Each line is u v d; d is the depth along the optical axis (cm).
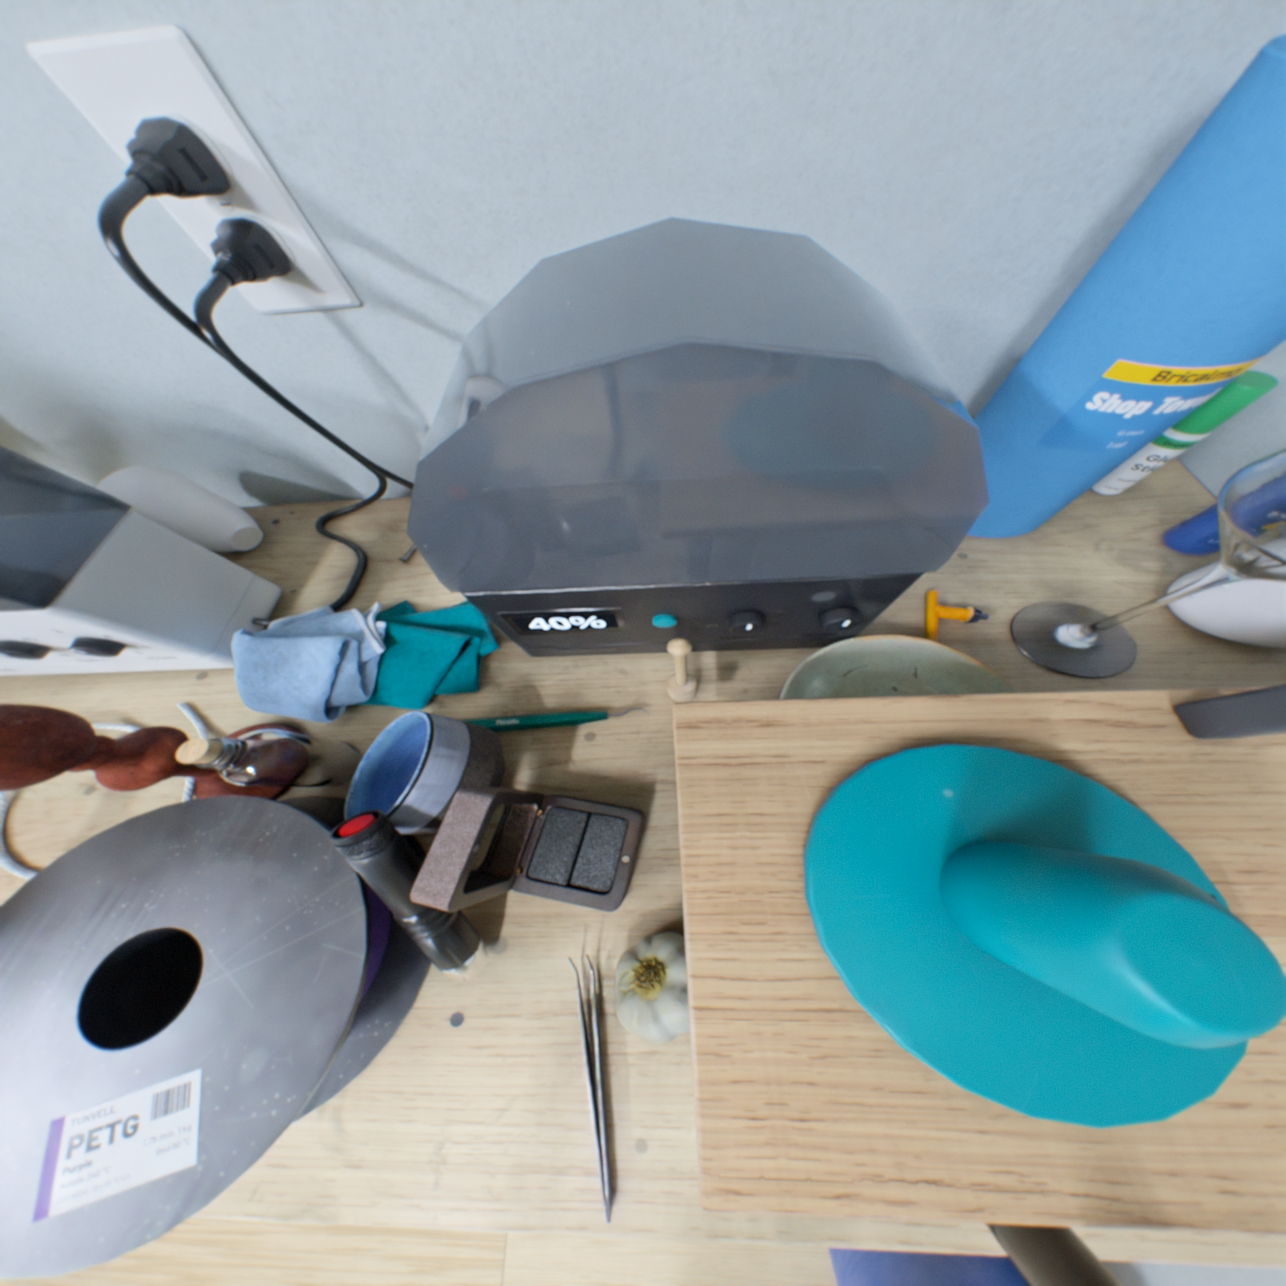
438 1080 21.8
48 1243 15.6
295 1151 20.9
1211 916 10.2
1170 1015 9.5
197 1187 16.1
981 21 18.5
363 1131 21.1
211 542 39.0
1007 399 28.7
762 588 22.3
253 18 18.2
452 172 22.7
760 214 24.5
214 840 22.5
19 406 35.7
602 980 23.4
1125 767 18.3
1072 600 33.4
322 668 30.3
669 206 24.1
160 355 31.8
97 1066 18.1
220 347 22.3
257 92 20.1
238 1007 18.8
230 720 33.1
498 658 34.2
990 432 30.5
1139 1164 12.8
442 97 20.3
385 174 22.7
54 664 32.9
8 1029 19.0
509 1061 22.0
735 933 16.3
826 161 22.5
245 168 22.2
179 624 30.1
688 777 19.3
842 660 30.1
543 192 23.5
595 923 24.8
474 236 25.3
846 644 29.4
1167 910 10.3
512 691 32.7
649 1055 21.8
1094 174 23.1
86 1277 73.0
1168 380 23.0
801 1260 68.8
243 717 33.1
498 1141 20.6
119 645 28.3
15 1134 17.2
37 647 28.4
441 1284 70.0
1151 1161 12.8
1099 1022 13.7
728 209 24.3
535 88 20.1
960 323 30.4
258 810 23.1
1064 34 18.8
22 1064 18.3
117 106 20.1
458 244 25.7
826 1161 13.2
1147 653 30.8
